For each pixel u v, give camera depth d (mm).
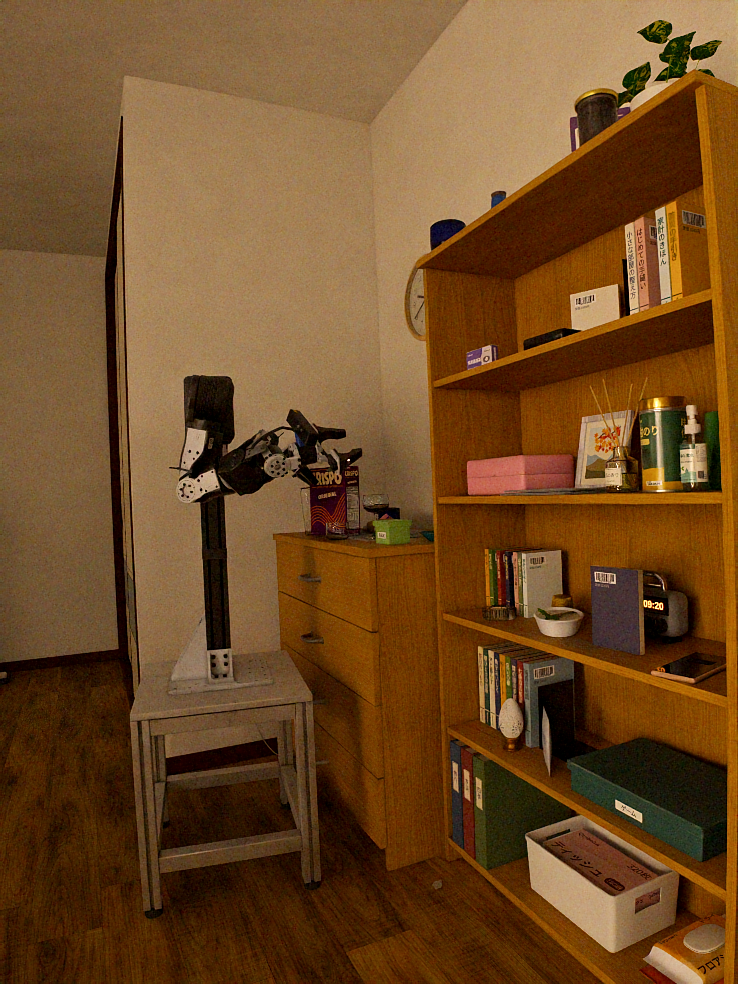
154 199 2114
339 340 2387
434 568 1578
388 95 2273
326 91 2234
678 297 999
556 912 1232
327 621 1782
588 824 1392
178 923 1336
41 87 2103
